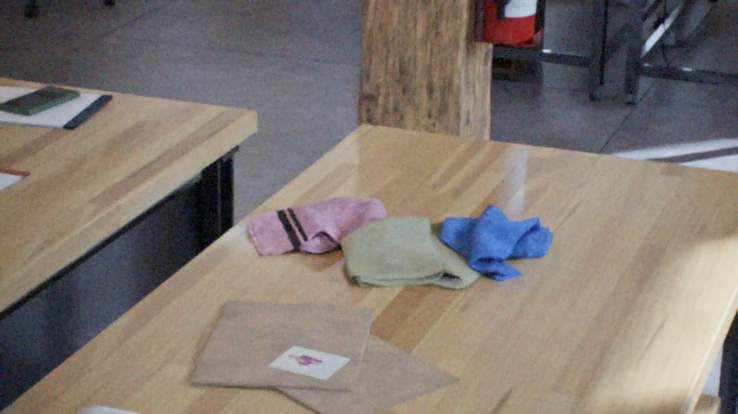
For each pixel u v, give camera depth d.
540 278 2.727
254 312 2.570
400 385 2.356
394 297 2.646
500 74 6.584
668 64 6.718
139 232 3.263
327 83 6.428
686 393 2.359
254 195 5.291
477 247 2.734
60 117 3.432
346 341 2.476
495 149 3.318
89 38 6.958
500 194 3.084
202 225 3.519
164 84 6.376
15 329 2.878
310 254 2.802
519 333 2.532
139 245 3.270
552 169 3.216
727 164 5.649
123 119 3.449
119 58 6.692
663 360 2.455
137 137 3.345
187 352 2.450
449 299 2.643
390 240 2.765
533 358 2.453
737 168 5.613
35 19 7.223
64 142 3.308
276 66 6.629
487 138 3.955
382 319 2.569
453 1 3.664
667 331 2.548
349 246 2.758
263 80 6.449
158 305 2.601
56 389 2.334
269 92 6.307
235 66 6.618
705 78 6.103
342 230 2.850
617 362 2.446
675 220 2.979
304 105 6.166
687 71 6.117
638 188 3.127
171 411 2.281
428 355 2.456
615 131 5.966
